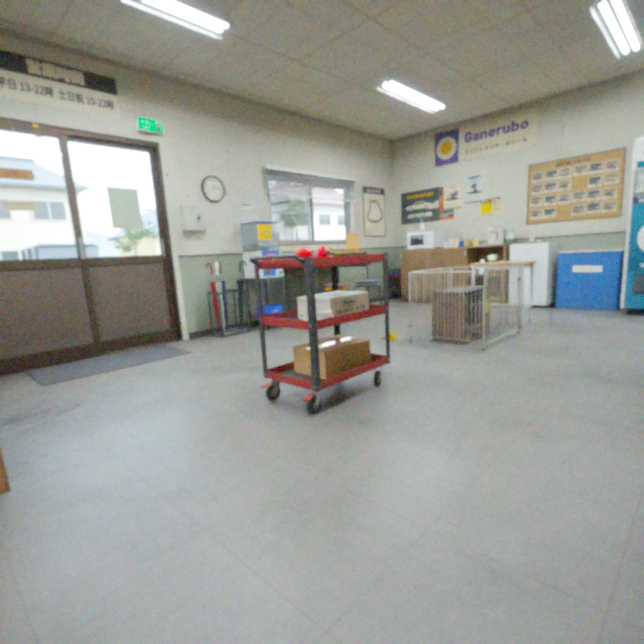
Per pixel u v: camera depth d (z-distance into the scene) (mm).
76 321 3689
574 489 1365
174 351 3865
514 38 3686
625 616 895
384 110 5362
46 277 3493
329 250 2417
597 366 2684
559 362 2822
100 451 1850
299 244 5510
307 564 1100
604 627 873
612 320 4182
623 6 3150
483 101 5237
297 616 942
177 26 3203
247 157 4803
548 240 5467
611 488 1359
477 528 1203
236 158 4696
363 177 6381
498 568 1049
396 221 7056
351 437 1848
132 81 3813
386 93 4792
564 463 1529
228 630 916
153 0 2738
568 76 4600
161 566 1123
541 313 4843
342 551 1140
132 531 1278
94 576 1100
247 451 1769
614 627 872
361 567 1078
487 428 1860
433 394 2337
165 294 4316
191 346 4078
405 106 5258
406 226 6937
